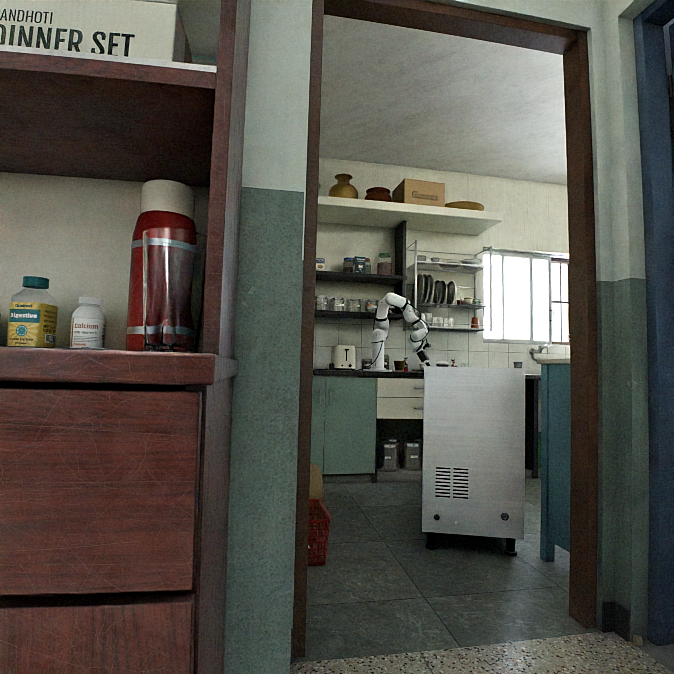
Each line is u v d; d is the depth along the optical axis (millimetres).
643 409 1423
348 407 3313
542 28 1556
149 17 565
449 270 4150
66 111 532
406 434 3982
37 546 322
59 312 711
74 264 719
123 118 548
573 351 1571
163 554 337
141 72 474
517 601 1624
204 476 372
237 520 759
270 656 753
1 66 450
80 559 327
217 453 494
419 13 1492
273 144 810
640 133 1484
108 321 723
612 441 1474
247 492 764
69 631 322
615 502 1463
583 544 1476
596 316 1516
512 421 2039
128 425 339
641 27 1479
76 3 553
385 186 4095
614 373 1492
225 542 686
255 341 783
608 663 1261
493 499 2029
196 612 357
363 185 4060
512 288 4335
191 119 550
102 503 332
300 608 1288
